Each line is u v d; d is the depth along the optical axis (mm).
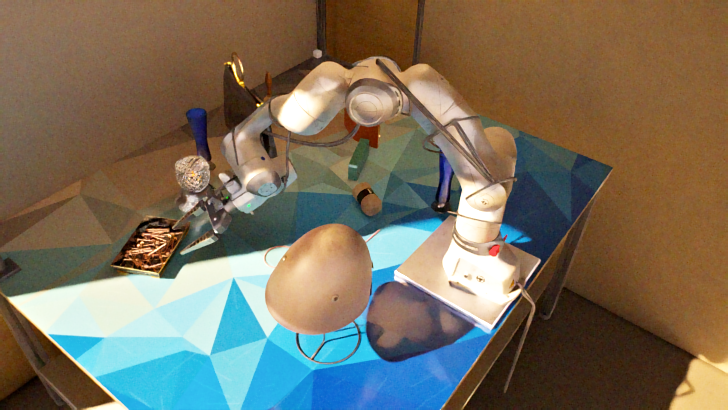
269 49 2239
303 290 1125
